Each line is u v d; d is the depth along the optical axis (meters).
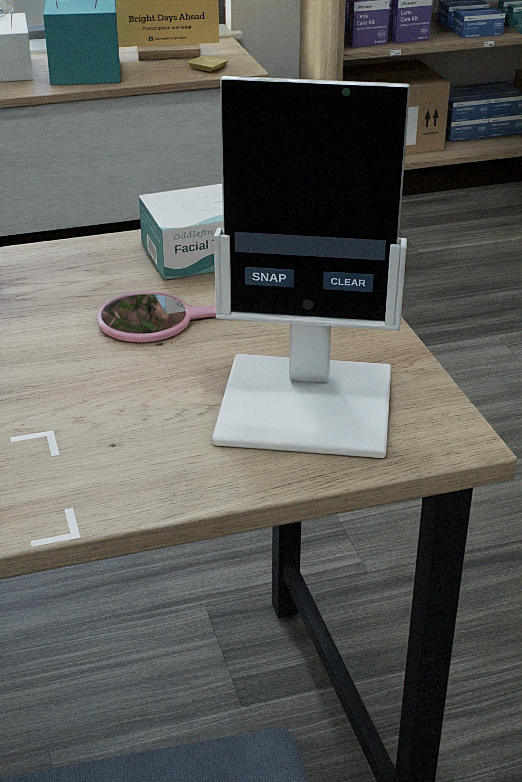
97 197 3.223
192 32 3.292
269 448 1.170
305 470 1.144
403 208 3.520
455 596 1.292
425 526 1.253
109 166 3.185
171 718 1.840
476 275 3.144
